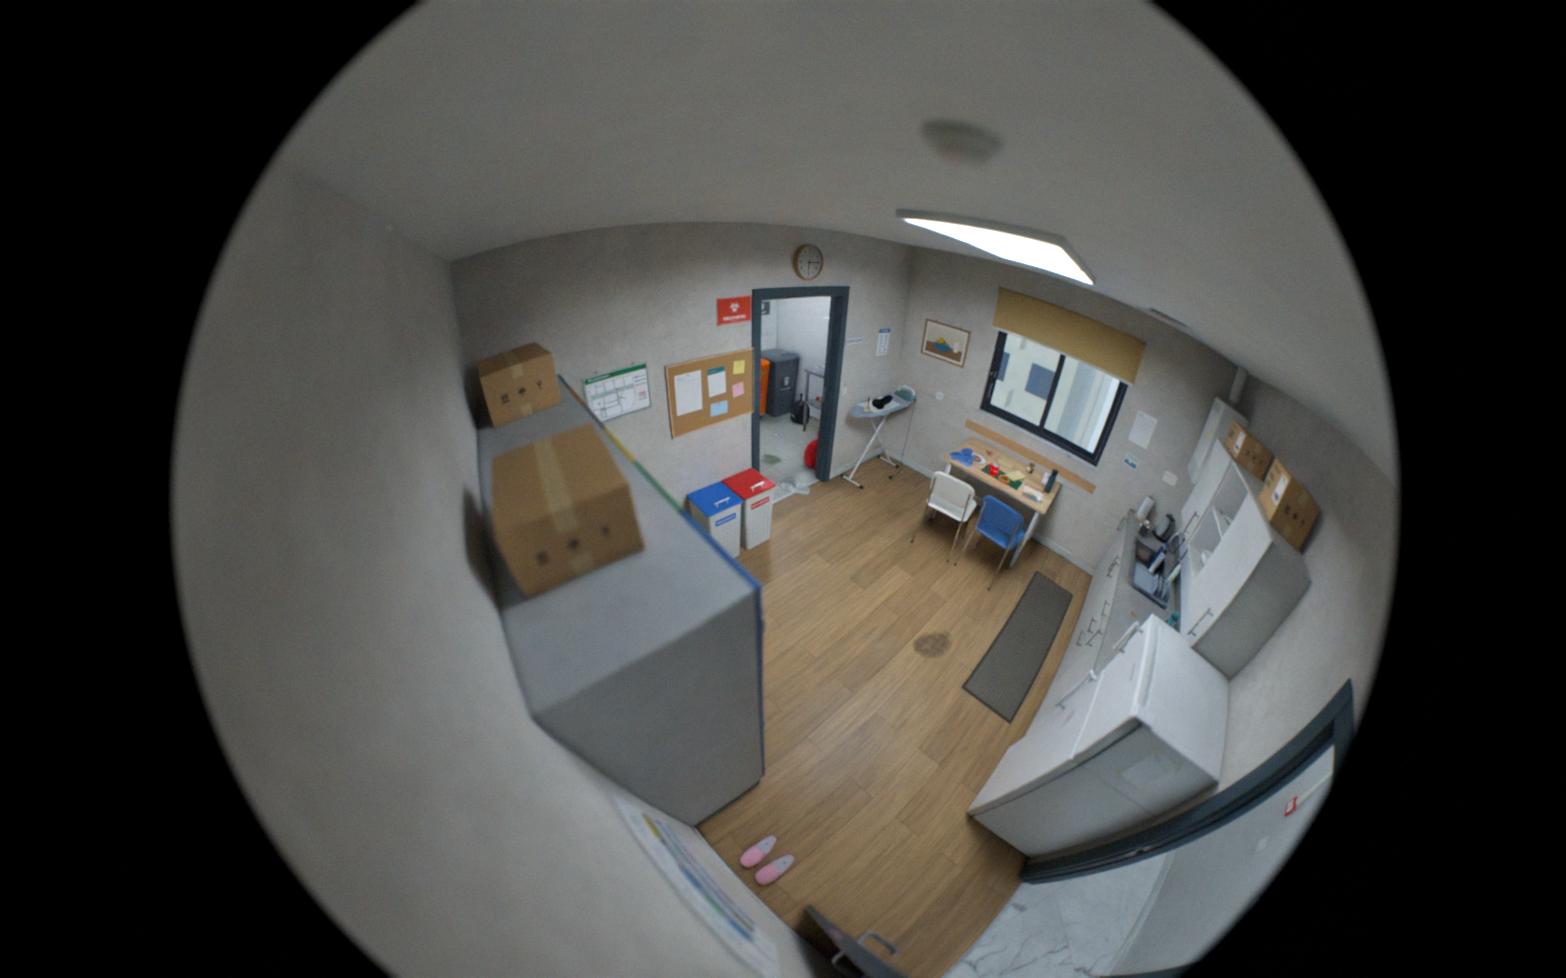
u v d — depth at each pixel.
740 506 3.019
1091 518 3.029
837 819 1.650
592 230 1.598
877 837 1.546
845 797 1.761
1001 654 2.522
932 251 3.266
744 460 3.326
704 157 0.522
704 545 0.858
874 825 1.609
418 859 0.069
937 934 0.982
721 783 1.349
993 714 2.133
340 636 0.120
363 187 0.119
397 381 0.382
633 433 2.468
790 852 1.487
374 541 0.223
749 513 3.143
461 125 0.142
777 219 1.924
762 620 0.850
